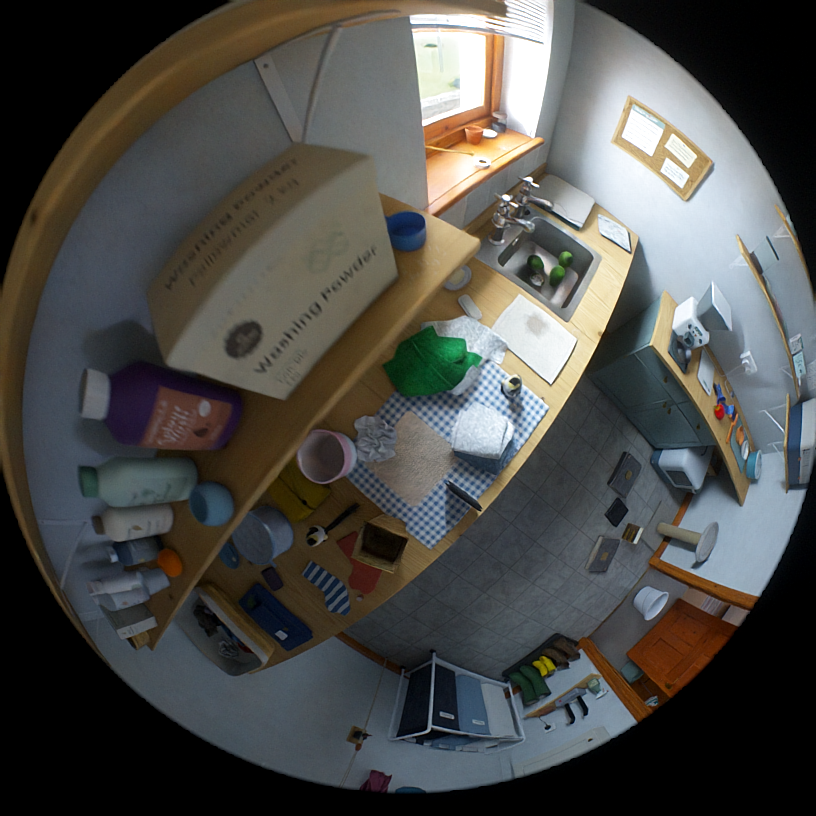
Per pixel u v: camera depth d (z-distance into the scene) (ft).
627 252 2.552
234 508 0.969
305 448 2.144
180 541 0.942
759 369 1.275
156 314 0.490
